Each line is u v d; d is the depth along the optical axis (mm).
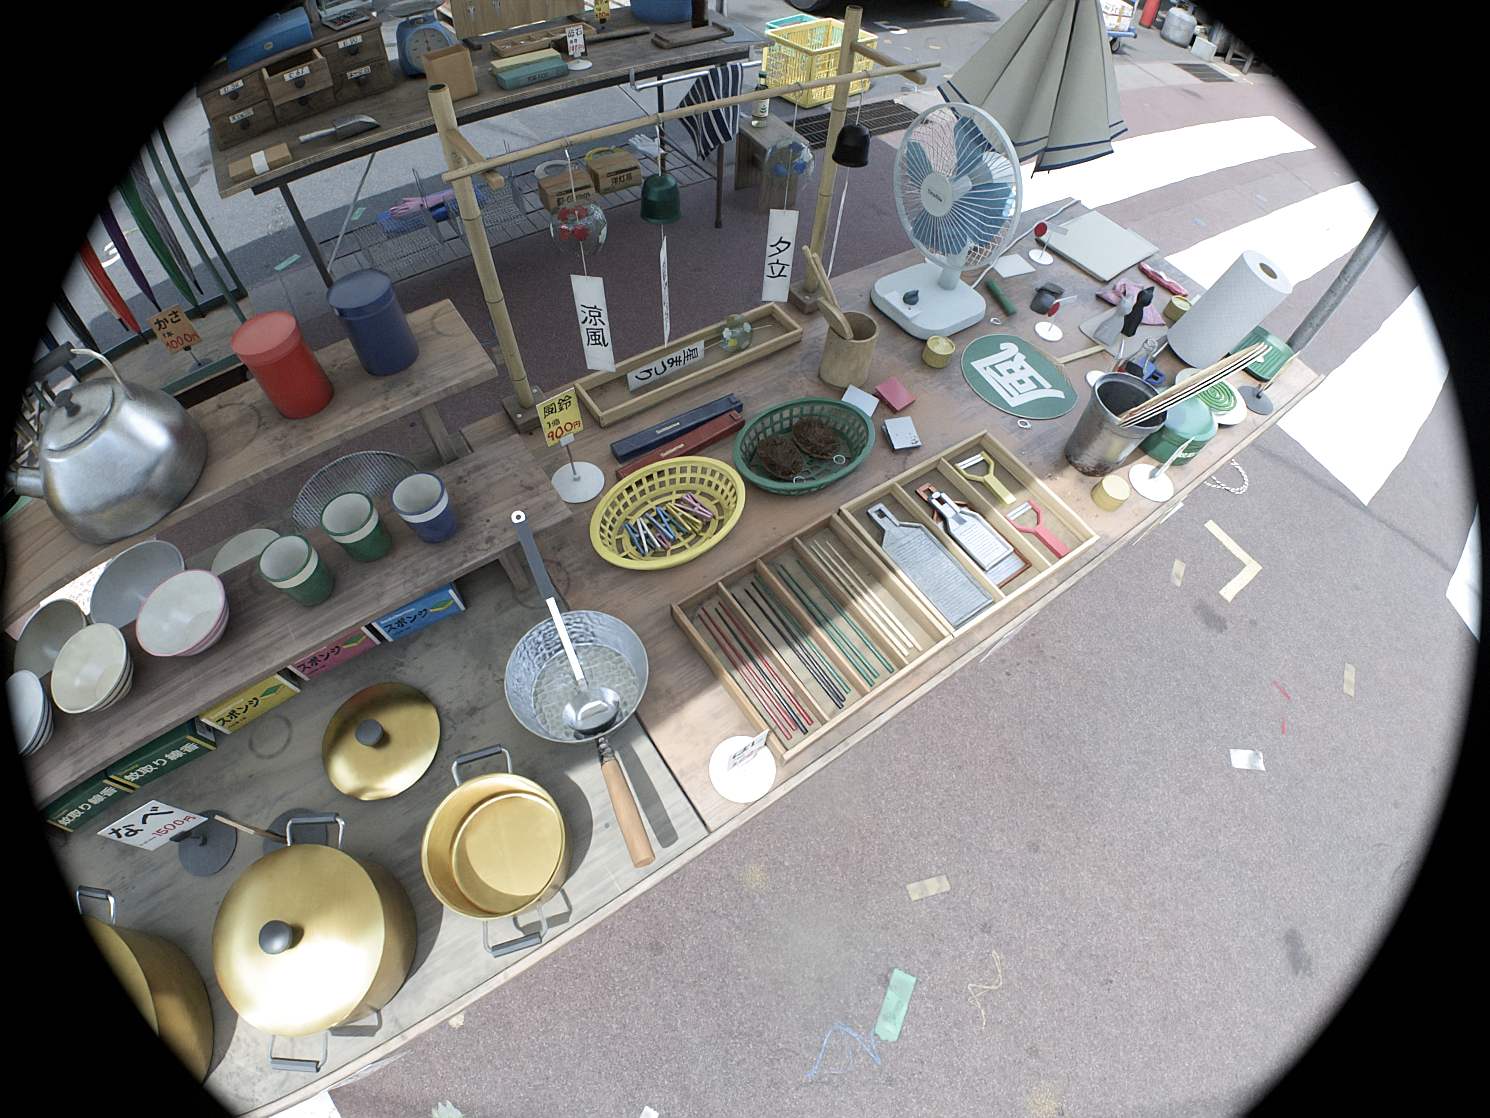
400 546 815
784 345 1222
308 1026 557
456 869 741
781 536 1010
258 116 1547
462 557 812
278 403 724
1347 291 1225
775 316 1262
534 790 762
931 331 1239
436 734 815
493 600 928
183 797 756
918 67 820
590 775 810
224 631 741
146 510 639
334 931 596
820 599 951
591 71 1793
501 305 904
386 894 659
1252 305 1120
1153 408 896
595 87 1842
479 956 698
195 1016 594
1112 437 1015
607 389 1146
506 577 948
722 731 848
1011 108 1253
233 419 746
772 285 1018
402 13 1639
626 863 760
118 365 1896
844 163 881
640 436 1075
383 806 774
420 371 797
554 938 705
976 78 1276
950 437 1136
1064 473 1109
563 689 863
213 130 1493
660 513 988
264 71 1437
